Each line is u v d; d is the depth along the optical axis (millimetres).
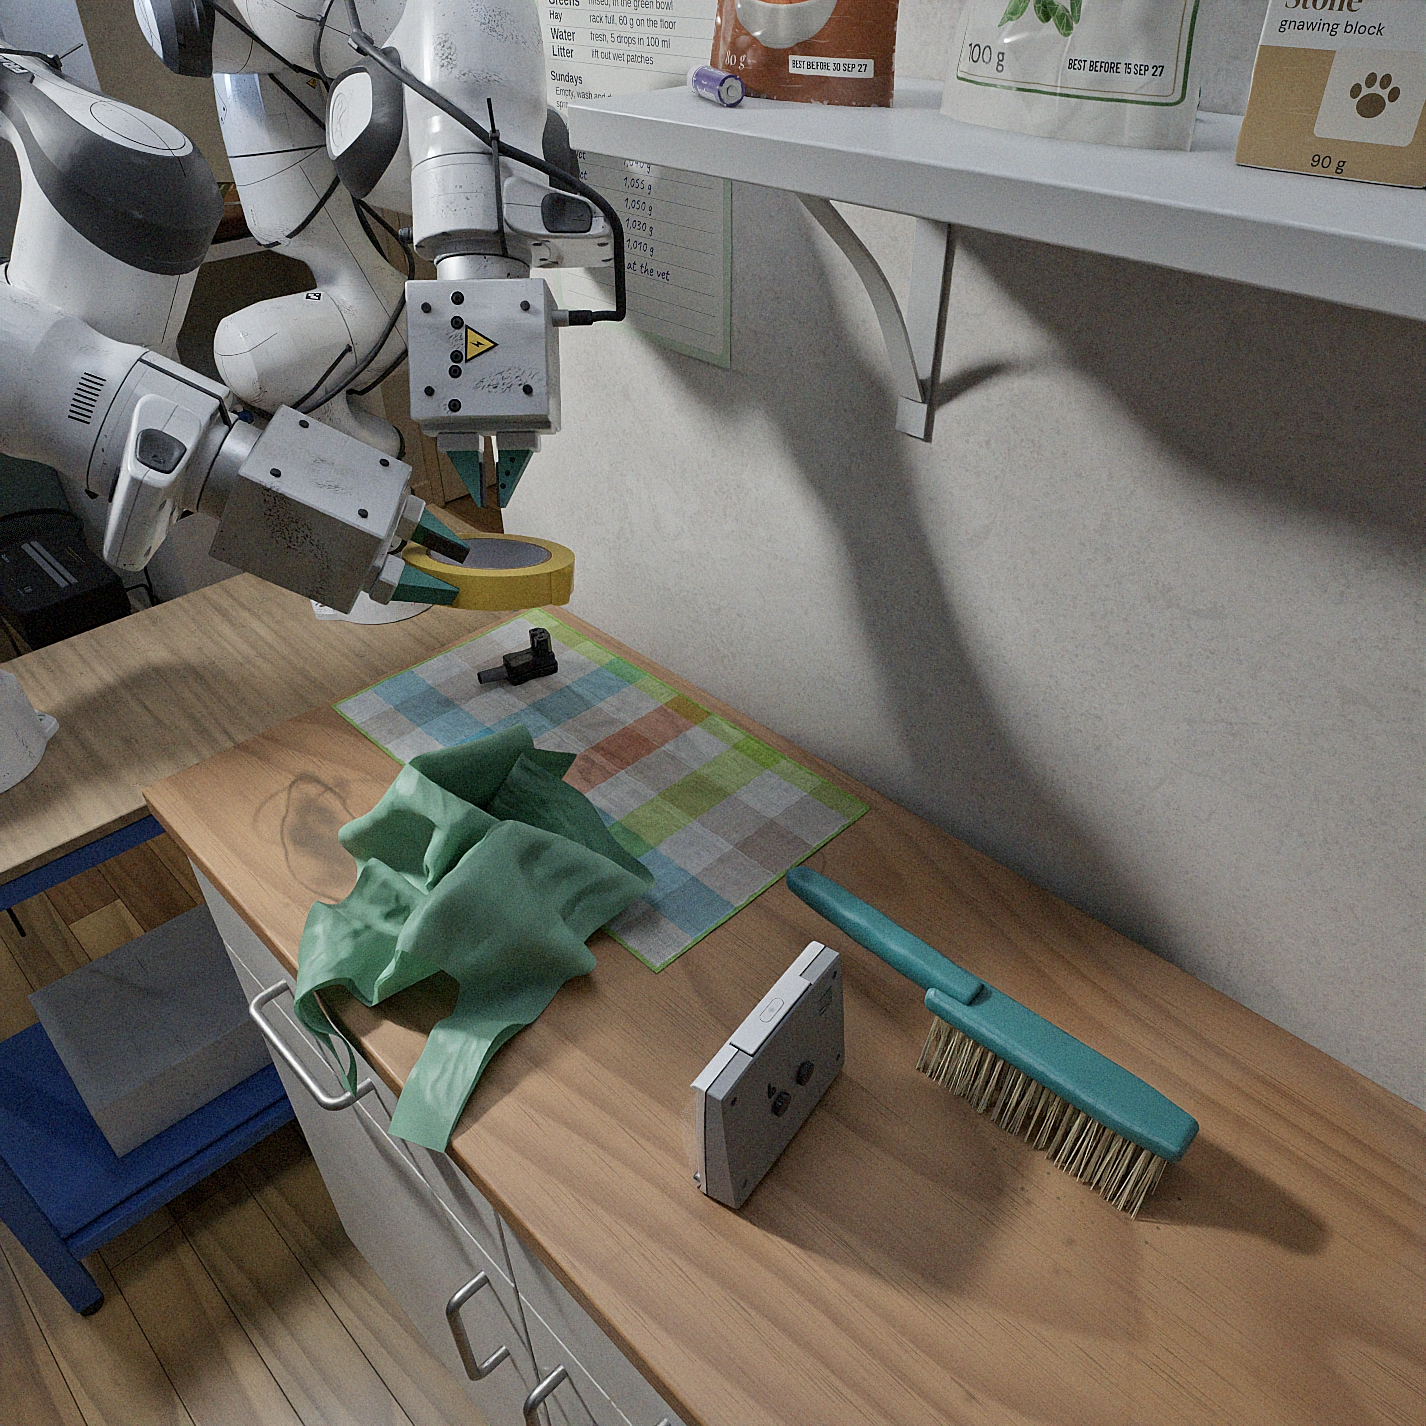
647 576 1025
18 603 2063
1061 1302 566
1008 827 829
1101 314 603
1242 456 581
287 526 615
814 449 802
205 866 834
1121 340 601
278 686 1250
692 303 825
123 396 579
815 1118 655
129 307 622
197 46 936
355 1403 1264
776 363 792
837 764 944
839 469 793
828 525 826
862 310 717
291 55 848
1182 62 420
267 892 806
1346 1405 524
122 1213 1312
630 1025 710
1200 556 623
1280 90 390
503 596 679
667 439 917
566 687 1011
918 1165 630
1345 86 377
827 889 703
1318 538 571
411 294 675
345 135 713
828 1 507
